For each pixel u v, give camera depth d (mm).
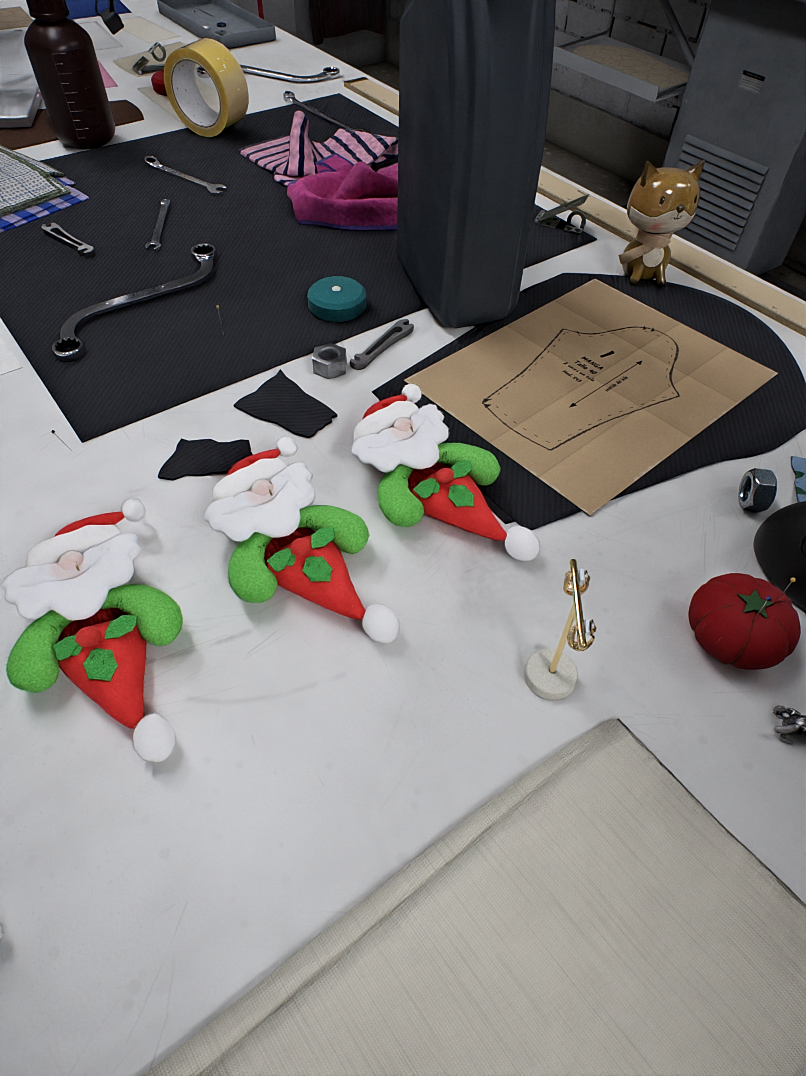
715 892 370
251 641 468
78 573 453
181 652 462
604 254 811
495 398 633
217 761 415
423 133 610
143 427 602
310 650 465
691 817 397
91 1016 335
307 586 472
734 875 376
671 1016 335
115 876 374
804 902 374
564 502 553
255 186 900
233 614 482
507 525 540
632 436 604
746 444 602
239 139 992
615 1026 332
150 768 412
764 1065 326
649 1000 339
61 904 365
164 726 406
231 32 1291
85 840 385
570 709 442
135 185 893
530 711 440
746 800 408
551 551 524
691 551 527
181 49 918
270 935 358
